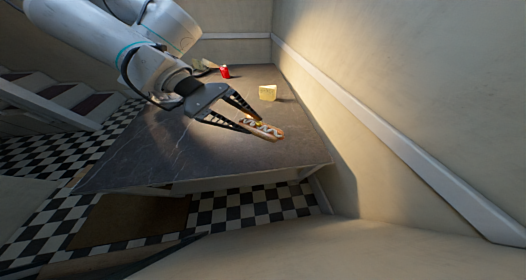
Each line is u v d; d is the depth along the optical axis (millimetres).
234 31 1467
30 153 1296
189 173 510
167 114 771
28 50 1349
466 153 259
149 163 538
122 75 196
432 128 302
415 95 323
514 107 204
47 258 776
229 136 652
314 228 556
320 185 936
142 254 791
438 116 289
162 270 371
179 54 334
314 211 971
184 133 663
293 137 654
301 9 789
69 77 1636
